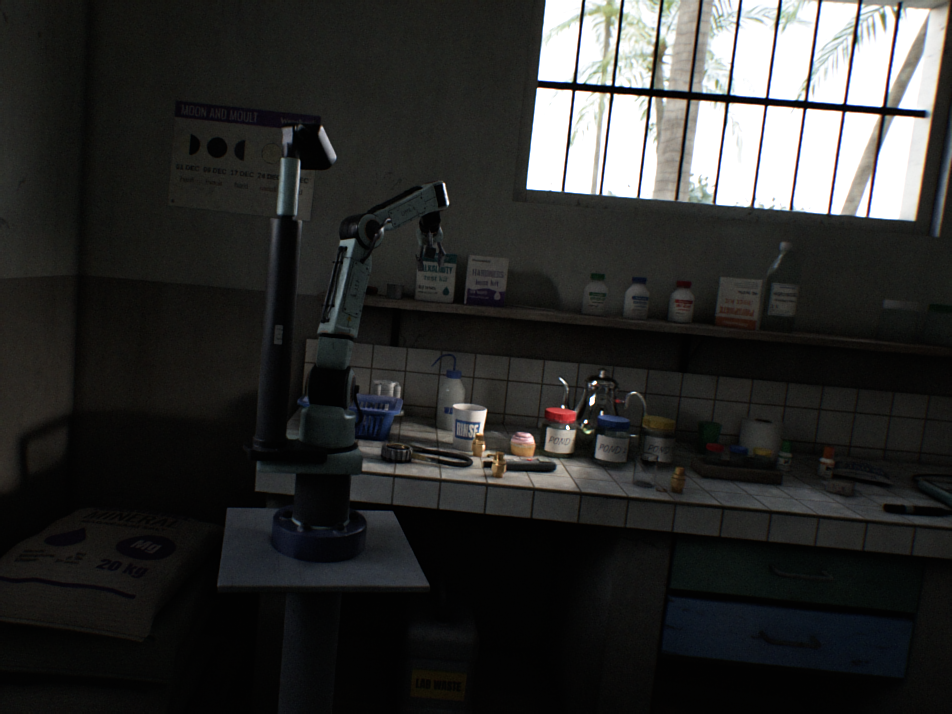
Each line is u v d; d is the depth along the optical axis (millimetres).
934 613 1578
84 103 2096
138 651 1594
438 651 1785
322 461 1221
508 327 2116
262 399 1210
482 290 1982
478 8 2032
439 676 1796
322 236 2113
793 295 1935
